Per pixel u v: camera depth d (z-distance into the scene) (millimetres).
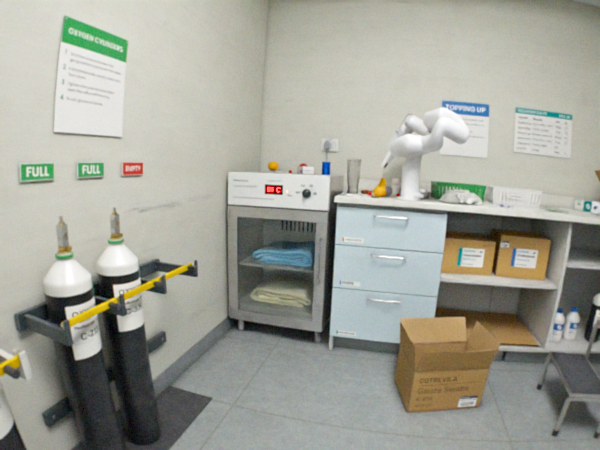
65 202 917
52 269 784
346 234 1831
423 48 2096
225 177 1972
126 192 1191
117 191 1143
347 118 2285
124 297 924
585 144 1950
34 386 791
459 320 1672
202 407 1377
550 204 2055
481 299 2265
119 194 1155
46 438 804
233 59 1882
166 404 1362
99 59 951
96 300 936
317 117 2327
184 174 1561
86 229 1012
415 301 1807
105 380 891
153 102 1274
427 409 1411
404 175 1773
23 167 748
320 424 1336
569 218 1531
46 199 845
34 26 690
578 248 2055
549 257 1801
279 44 2295
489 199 2022
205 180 1756
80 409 827
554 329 1778
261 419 1346
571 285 2102
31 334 799
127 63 1090
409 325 1657
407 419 1369
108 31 966
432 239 1737
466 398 1408
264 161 2459
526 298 2083
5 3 577
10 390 705
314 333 2185
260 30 2189
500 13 1933
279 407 1436
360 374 1730
